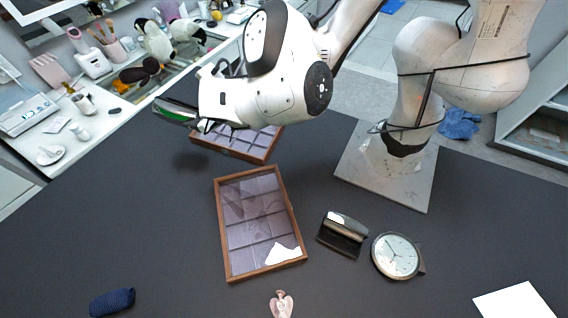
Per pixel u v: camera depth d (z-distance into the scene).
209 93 0.352
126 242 0.610
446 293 0.523
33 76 1.035
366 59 2.497
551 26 1.462
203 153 0.776
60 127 0.949
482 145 1.782
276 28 0.301
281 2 0.310
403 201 0.643
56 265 0.582
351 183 0.690
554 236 0.589
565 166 1.594
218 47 1.290
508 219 0.617
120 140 0.820
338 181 0.699
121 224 0.640
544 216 0.619
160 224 0.636
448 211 0.635
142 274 0.564
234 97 0.366
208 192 0.690
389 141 0.608
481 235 0.595
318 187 0.689
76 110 1.018
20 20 0.911
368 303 0.516
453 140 1.819
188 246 0.600
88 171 0.746
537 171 1.636
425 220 0.622
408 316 0.501
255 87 0.332
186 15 1.293
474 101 0.396
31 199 0.693
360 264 0.563
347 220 0.552
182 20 1.218
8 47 0.937
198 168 0.741
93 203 0.679
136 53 1.278
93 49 1.084
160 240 0.611
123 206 0.671
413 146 0.581
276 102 0.309
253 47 0.319
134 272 0.567
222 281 0.550
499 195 0.658
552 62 1.457
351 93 2.180
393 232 0.565
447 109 2.020
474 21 0.363
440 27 0.433
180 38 1.233
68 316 0.519
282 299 0.512
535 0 0.323
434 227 0.610
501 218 0.619
